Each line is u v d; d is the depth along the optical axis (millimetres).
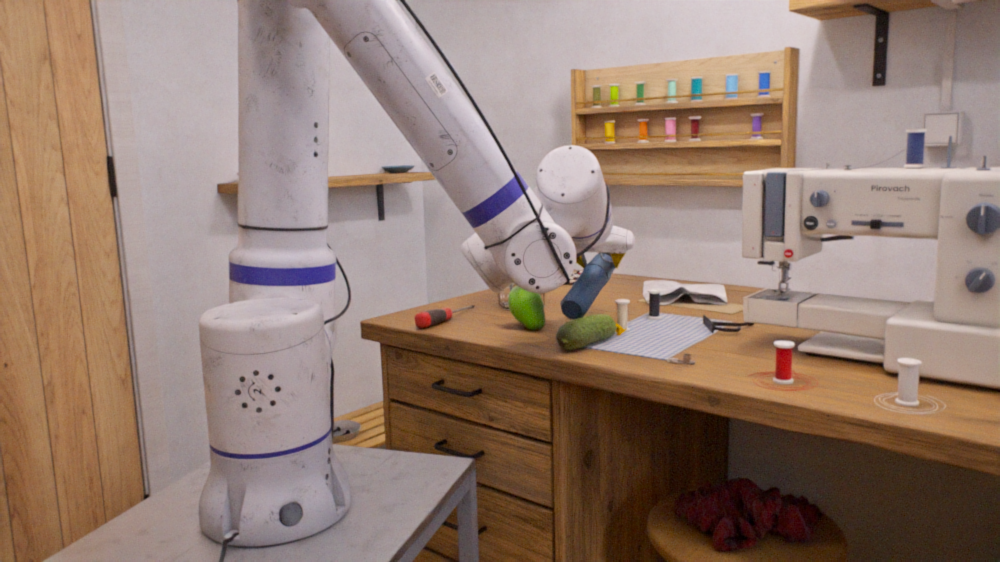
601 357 1252
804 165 1691
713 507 1289
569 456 1331
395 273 2403
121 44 1704
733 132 1726
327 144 1155
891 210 1107
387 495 1095
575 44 2022
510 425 1380
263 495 969
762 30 1708
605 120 1985
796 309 1221
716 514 1276
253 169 1103
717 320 1472
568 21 2026
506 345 1344
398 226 2397
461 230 2380
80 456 1724
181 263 1865
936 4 1465
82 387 1715
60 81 1631
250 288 1113
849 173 1140
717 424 1805
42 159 1617
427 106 992
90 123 1683
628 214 1992
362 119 2254
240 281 1120
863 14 1558
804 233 1210
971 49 1465
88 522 1749
